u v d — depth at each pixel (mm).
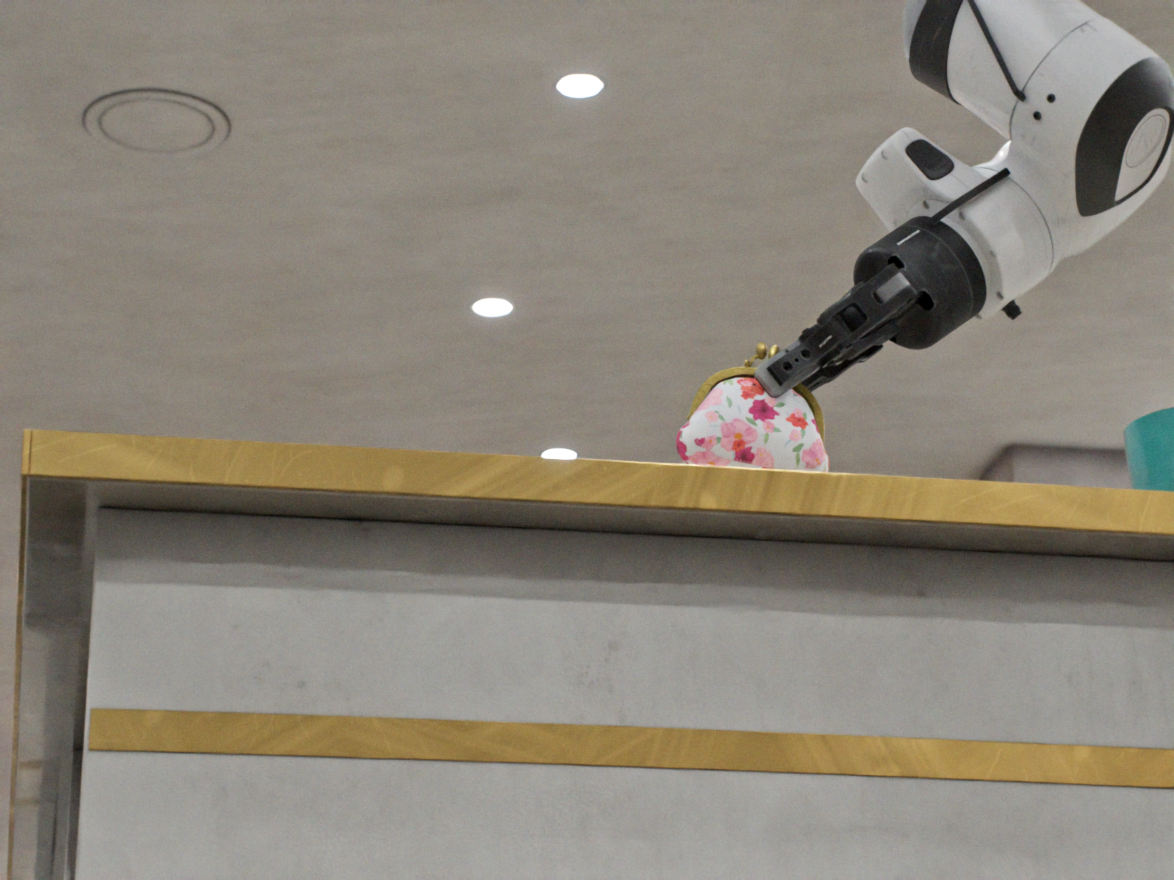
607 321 5559
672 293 5440
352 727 1484
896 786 1531
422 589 1521
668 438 6147
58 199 5029
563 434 6115
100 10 4424
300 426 6047
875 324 1733
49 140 4822
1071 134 1772
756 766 1519
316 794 1469
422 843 1470
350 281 5366
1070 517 1566
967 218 1802
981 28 1795
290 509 1513
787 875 1501
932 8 1815
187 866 1443
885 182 1845
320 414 5986
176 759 1462
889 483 1553
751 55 4584
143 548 1500
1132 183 1818
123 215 5091
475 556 1534
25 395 5863
